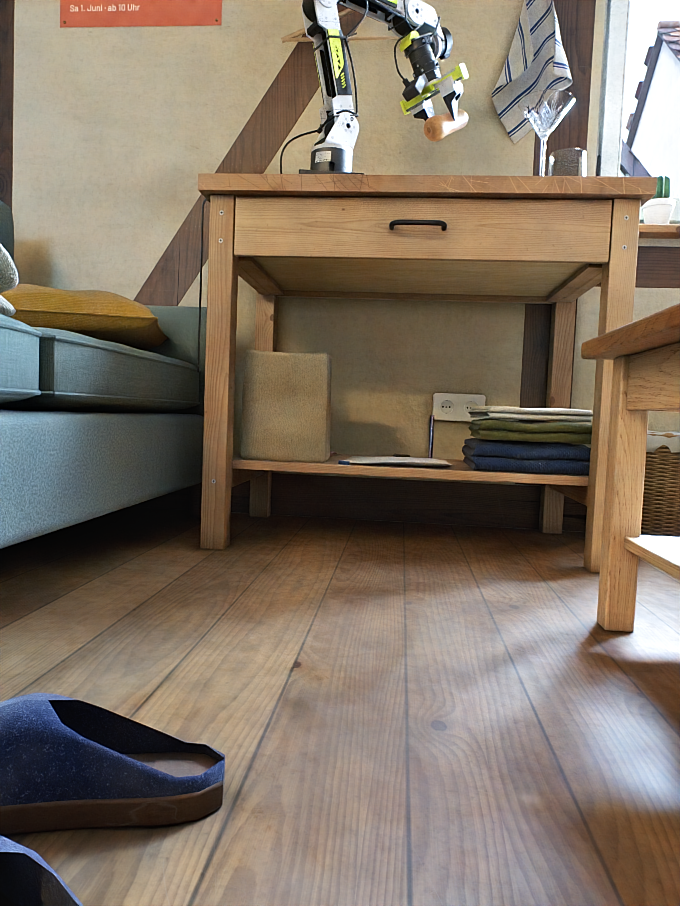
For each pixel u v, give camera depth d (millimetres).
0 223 1700
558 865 467
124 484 1253
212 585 1170
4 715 493
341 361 1951
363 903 423
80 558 1333
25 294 1343
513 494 1924
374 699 727
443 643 918
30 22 1983
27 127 2002
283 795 538
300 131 1926
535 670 832
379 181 1364
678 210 1929
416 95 1530
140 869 446
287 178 1382
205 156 1956
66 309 1350
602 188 1324
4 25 1990
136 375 1317
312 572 1295
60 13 1972
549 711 715
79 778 482
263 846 474
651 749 640
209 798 506
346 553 1485
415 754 612
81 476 1082
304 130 1924
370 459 1527
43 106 1994
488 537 1761
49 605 1016
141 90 1963
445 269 1543
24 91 1997
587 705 734
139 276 1995
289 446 1541
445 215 1380
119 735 546
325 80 1476
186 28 1940
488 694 753
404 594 1162
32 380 958
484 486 1930
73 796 482
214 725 653
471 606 1105
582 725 685
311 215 1406
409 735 648
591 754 626
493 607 1104
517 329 1898
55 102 1990
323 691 743
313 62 1911
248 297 1967
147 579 1192
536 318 1890
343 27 1897
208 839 480
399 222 1346
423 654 872
